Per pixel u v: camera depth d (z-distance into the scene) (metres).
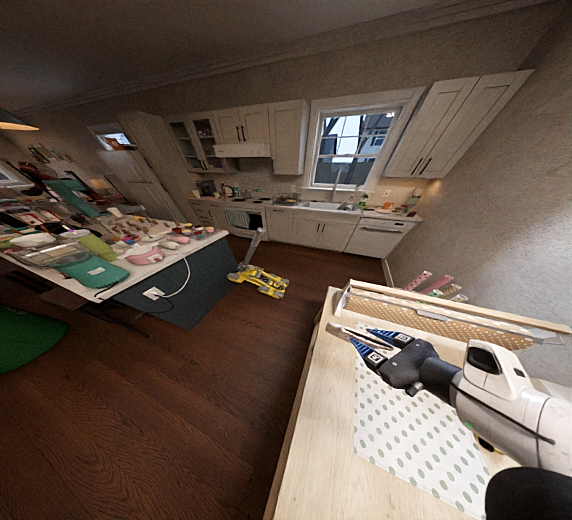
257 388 0.946
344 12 1.009
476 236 0.900
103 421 0.823
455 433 0.402
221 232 1.223
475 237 0.904
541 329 0.486
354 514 0.309
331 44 1.209
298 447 0.382
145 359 1.084
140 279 0.757
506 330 0.496
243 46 1.304
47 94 2.222
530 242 0.648
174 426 0.808
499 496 0.081
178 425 0.811
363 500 0.322
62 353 1.117
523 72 0.928
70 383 0.965
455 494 0.327
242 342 1.189
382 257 2.084
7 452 0.734
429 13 0.988
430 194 1.563
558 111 0.720
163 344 1.175
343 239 2.085
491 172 0.956
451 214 1.166
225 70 1.529
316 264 2.120
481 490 0.332
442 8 0.961
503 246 0.742
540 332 0.486
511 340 0.491
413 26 1.047
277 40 1.239
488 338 0.514
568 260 0.530
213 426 0.808
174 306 1.042
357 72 1.281
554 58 0.826
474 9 0.942
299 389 0.848
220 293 1.516
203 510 0.612
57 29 1.144
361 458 0.368
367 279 1.846
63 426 0.807
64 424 0.813
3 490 0.648
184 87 1.767
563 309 0.504
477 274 0.816
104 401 0.892
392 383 0.208
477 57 1.064
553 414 0.121
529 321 0.459
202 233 1.113
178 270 0.974
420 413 0.434
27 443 0.757
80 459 0.717
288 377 0.995
